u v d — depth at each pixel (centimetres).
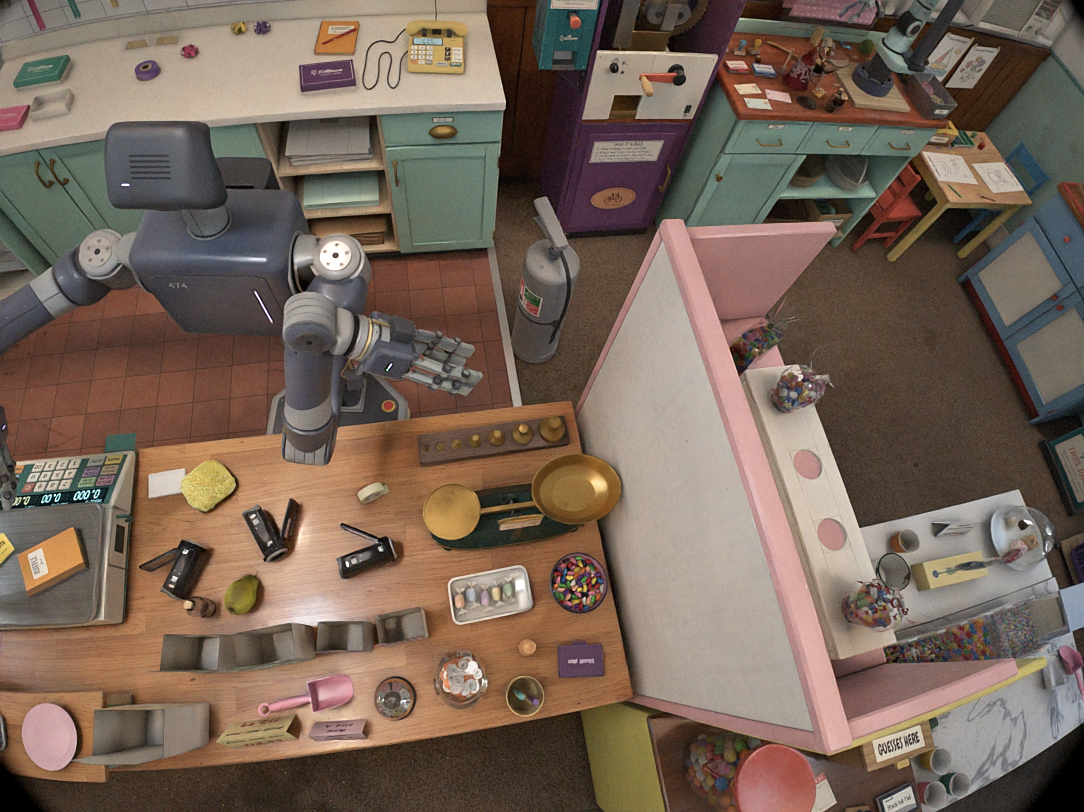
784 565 62.1
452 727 107.6
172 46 187.0
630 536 113.5
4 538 100.4
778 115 205.0
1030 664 73.3
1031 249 253.7
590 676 113.2
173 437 216.5
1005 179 269.2
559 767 183.1
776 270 97.1
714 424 73.8
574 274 198.0
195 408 222.7
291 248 100.7
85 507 106.1
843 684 78.0
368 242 250.2
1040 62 262.0
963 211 330.4
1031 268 255.1
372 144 214.5
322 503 123.6
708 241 86.0
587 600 115.1
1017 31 232.8
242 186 106.8
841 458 245.6
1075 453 241.5
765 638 65.7
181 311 106.8
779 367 93.3
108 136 74.8
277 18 197.2
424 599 117.5
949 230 320.5
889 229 313.1
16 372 219.1
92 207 194.7
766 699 66.2
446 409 234.9
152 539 115.7
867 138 223.7
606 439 122.9
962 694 59.5
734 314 109.5
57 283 97.0
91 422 214.6
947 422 260.5
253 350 236.6
